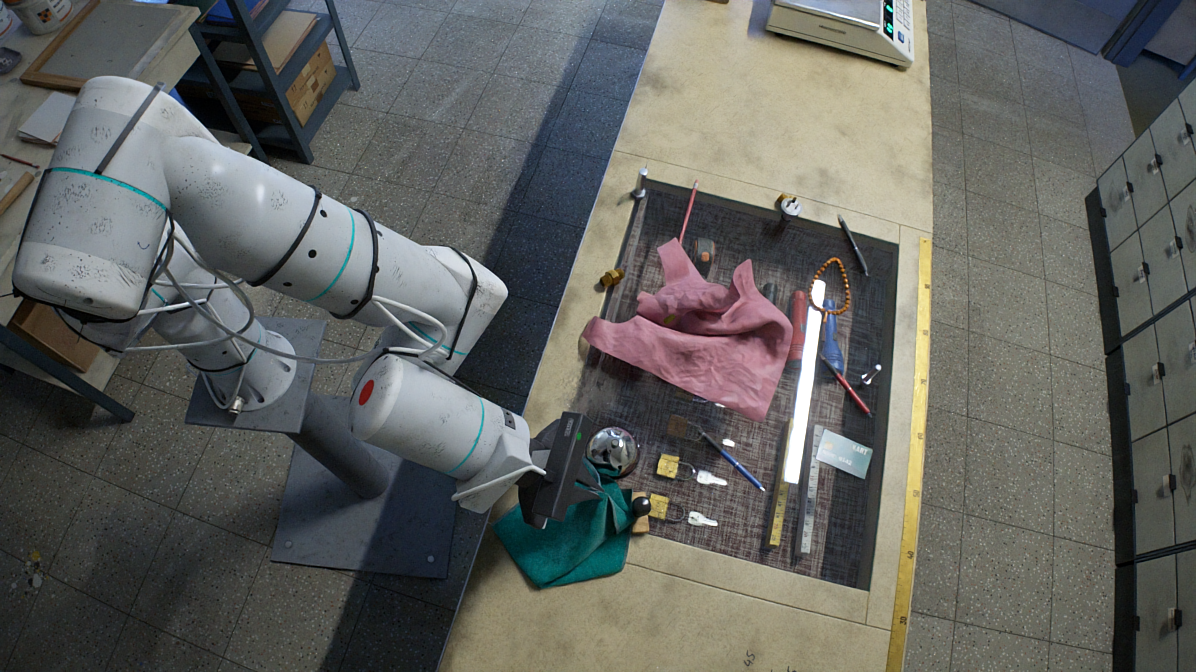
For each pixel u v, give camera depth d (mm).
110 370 1812
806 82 1372
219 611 1716
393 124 2504
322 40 2240
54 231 418
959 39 2867
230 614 1714
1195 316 1685
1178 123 1887
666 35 1424
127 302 460
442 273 703
